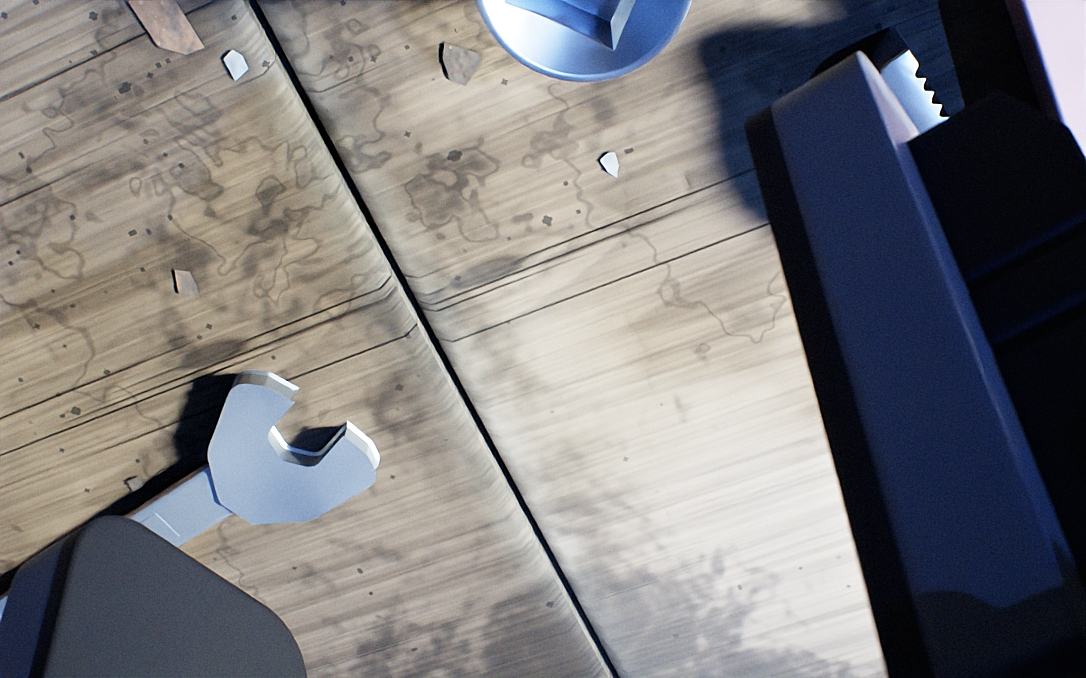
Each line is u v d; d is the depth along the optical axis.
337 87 0.248
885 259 0.058
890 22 0.237
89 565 0.089
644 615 0.306
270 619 0.102
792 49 0.241
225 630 0.097
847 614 0.304
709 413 0.279
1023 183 0.061
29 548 0.304
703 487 0.288
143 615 0.091
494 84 0.246
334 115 0.250
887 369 0.054
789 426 0.280
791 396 0.276
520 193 0.257
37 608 0.087
